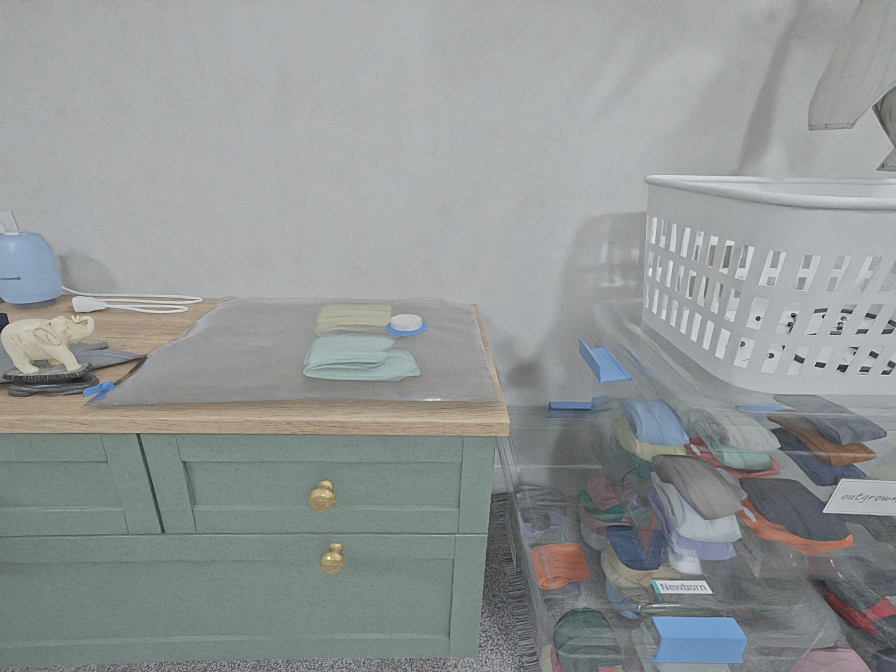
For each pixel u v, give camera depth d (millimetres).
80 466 583
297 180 883
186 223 910
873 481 552
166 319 826
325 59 808
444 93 831
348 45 800
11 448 561
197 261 939
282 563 655
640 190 905
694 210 588
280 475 596
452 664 797
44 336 558
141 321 813
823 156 890
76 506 605
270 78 817
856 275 472
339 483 603
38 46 795
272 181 883
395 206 905
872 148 887
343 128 850
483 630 853
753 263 498
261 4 776
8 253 802
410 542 636
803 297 483
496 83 827
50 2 772
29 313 831
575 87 833
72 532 613
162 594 672
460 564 653
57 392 577
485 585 938
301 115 840
